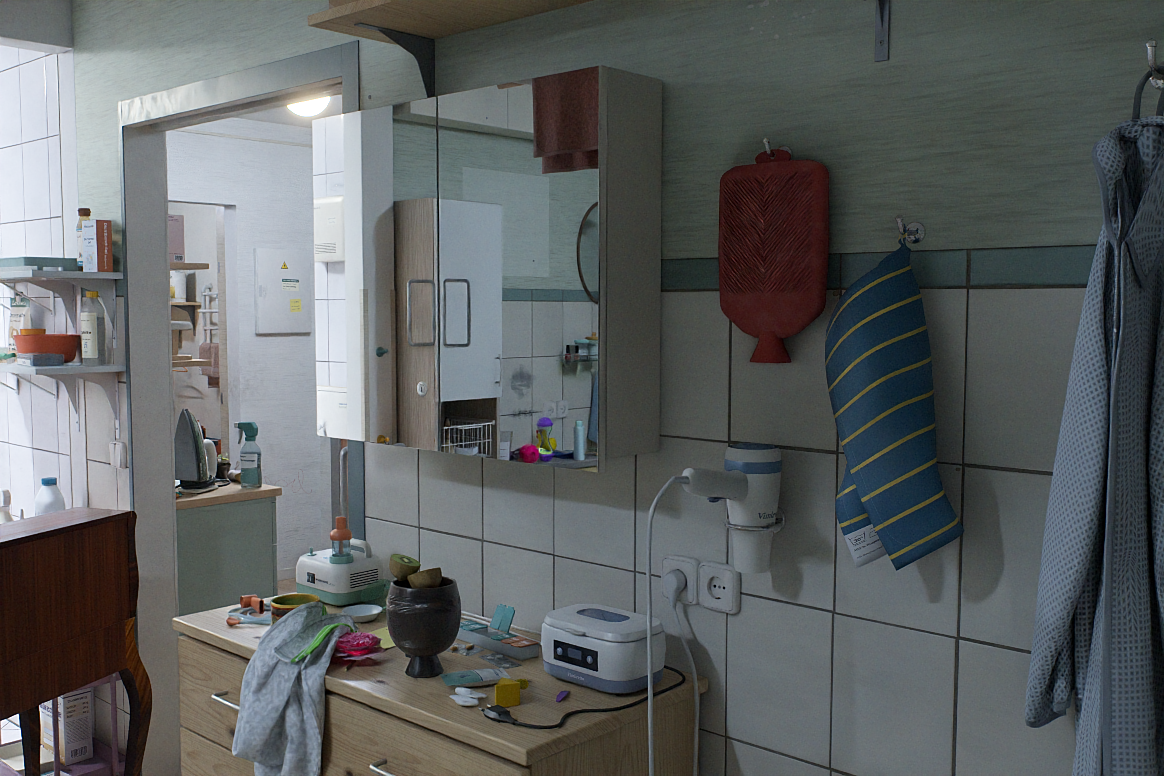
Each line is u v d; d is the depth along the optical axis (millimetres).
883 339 1592
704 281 1913
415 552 2476
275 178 6068
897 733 1718
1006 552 1589
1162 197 1336
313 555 2472
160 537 3419
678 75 1925
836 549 1773
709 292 1907
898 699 1714
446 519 2399
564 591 2176
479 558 2336
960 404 1622
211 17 2913
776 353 1769
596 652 1848
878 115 1682
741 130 1846
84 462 3562
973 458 1613
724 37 1858
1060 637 1410
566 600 2174
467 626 2156
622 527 2067
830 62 1730
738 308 1805
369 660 2036
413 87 2392
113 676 3351
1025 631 1577
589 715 1764
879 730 1738
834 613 1781
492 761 1681
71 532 2750
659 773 1880
